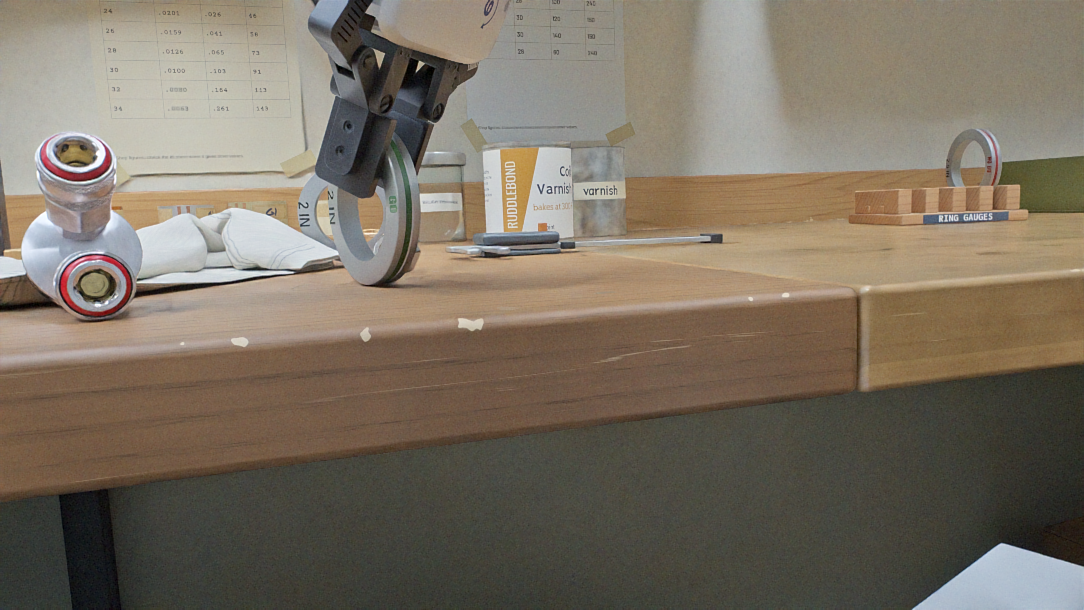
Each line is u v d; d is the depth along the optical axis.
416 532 1.009
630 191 1.015
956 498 1.276
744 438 1.143
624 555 1.104
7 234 0.724
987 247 0.486
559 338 0.272
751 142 1.094
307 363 0.248
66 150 0.296
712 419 1.123
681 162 1.065
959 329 0.325
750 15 1.073
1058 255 0.411
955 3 1.172
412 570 1.013
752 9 1.072
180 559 0.926
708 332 0.290
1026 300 0.334
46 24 0.828
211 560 0.937
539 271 0.437
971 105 1.201
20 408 0.225
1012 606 0.236
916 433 1.237
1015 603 0.237
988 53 1.200
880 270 0.369
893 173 1.135
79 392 0.229
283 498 0.954
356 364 0.252
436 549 1.020
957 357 0.326
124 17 0.846
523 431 0.273
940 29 1.169
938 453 1.255
